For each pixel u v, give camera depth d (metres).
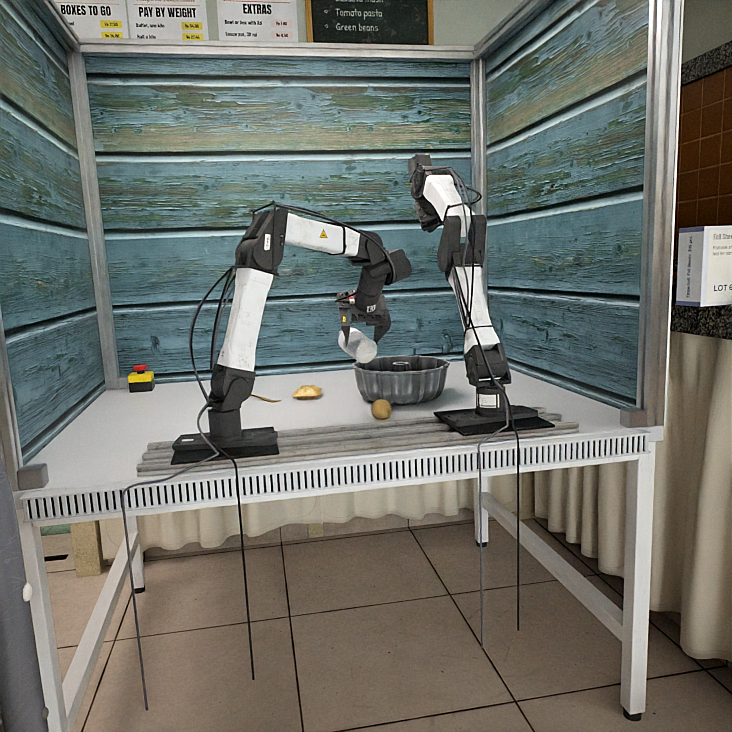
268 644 1.820
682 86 2.318
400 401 1.595
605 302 1.510
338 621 1.922
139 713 1.558
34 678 0.617
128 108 1.937
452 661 1.707
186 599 2.089
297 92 2.026
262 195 2.056
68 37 1.736
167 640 1.862
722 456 1.470
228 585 2.170
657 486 1.713
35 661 0.619
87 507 1.096
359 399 1.718
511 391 1.735
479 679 1.629
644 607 1.411
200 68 1.959
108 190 1.964
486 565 2.231
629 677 1.443
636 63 1.330
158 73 1.938
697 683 1.578
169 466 1.154
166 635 1.888
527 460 1.249
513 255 1.991
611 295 1.483
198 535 2.380
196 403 1.759
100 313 1.981
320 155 2.072
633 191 1.372
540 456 1.253
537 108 1.765
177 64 1.944
